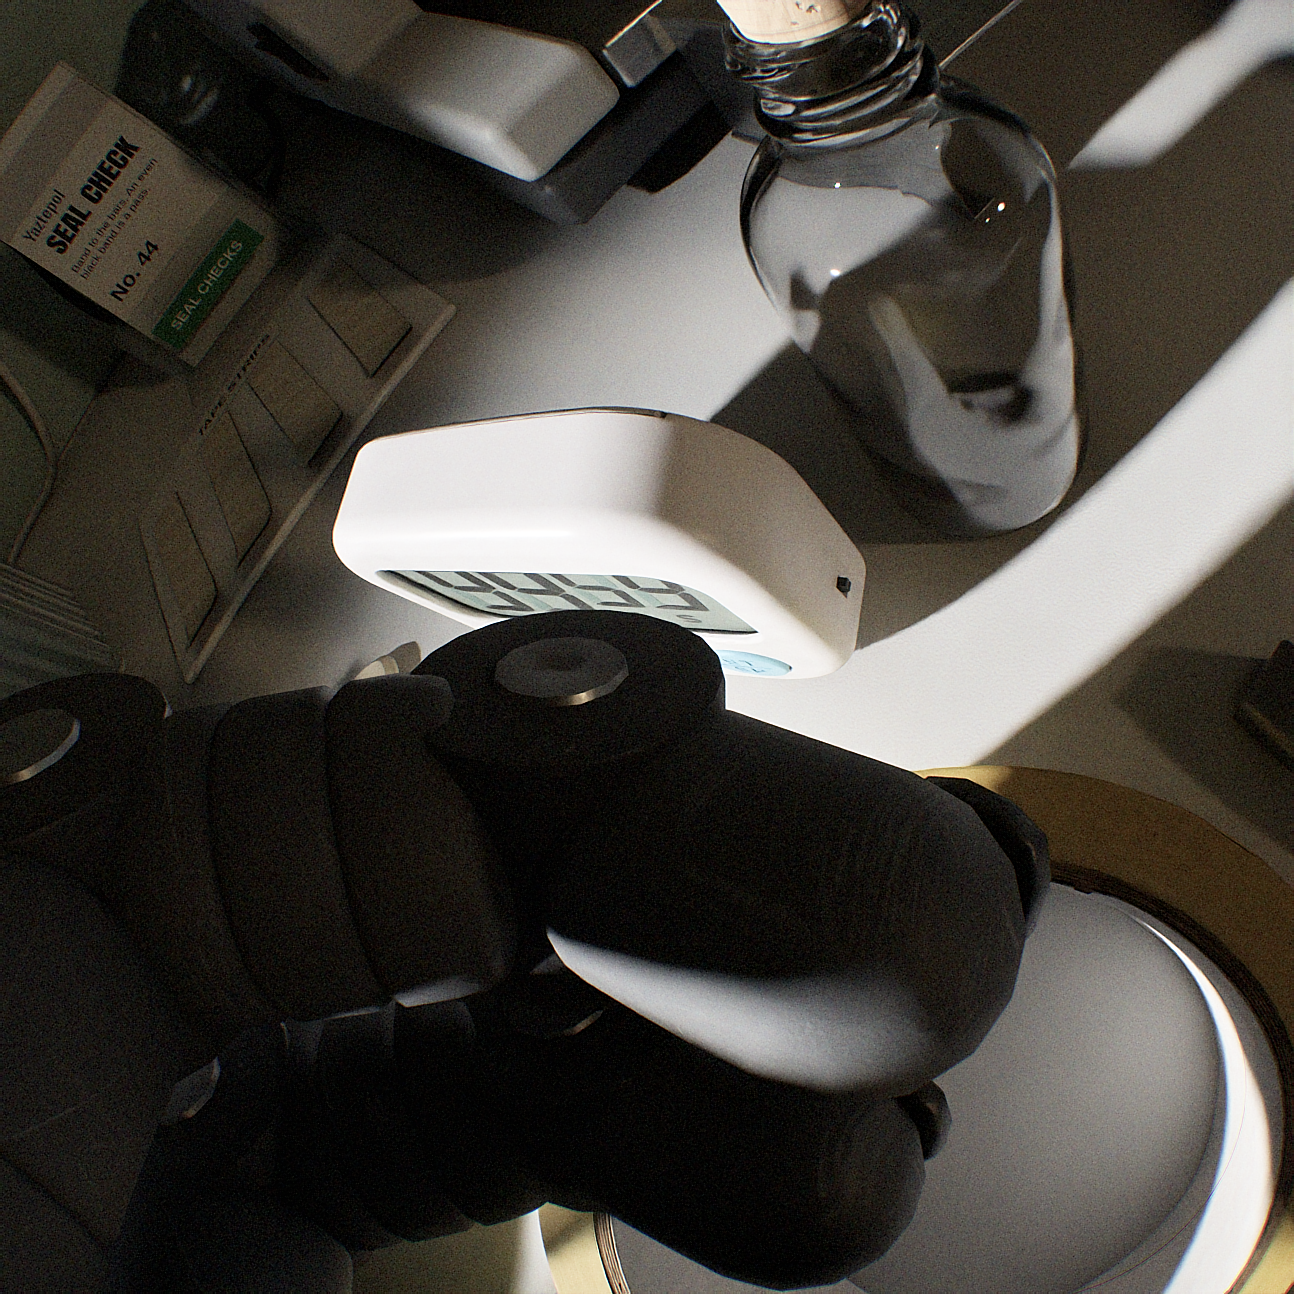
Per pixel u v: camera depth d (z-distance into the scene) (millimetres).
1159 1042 96
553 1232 86
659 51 164
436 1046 52
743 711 147
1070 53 146
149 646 273
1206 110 124
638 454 89
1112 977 103
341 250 275
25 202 230
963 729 126
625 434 90
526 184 185
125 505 326
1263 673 95
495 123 159
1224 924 61
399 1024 55
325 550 225
